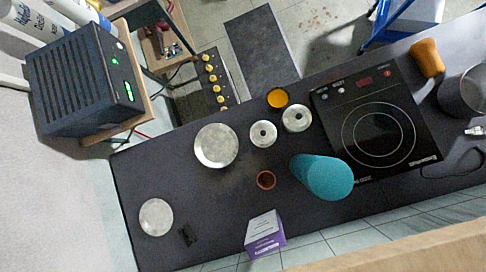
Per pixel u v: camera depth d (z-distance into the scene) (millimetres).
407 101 496
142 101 585
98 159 674
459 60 538
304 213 578
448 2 1305
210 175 635
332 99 527
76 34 501
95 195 614
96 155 672
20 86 503
